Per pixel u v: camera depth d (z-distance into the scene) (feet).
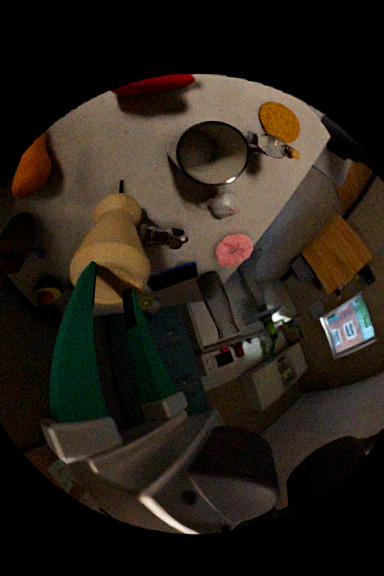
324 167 0.482
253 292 5.415
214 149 0.392
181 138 0.204
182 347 5.089
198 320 5.206
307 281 6.590
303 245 5.708
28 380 0.469
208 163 0.452
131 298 0.316
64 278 0.799
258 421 5.563
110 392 2.957
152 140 0.305
